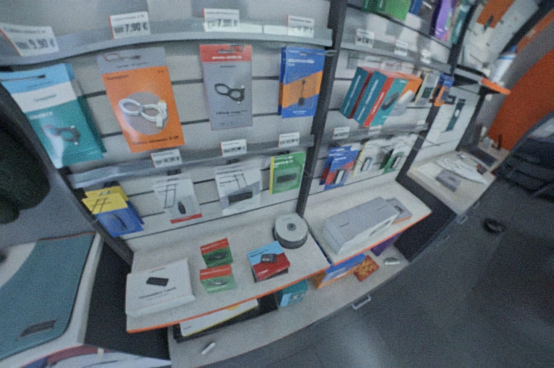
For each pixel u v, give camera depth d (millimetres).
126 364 673
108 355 447
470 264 1246
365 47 407
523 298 945
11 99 204
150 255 577
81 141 275
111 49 265
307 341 950
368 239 662
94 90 290
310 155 576
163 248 603
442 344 793
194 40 311
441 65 545
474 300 974
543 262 1168
